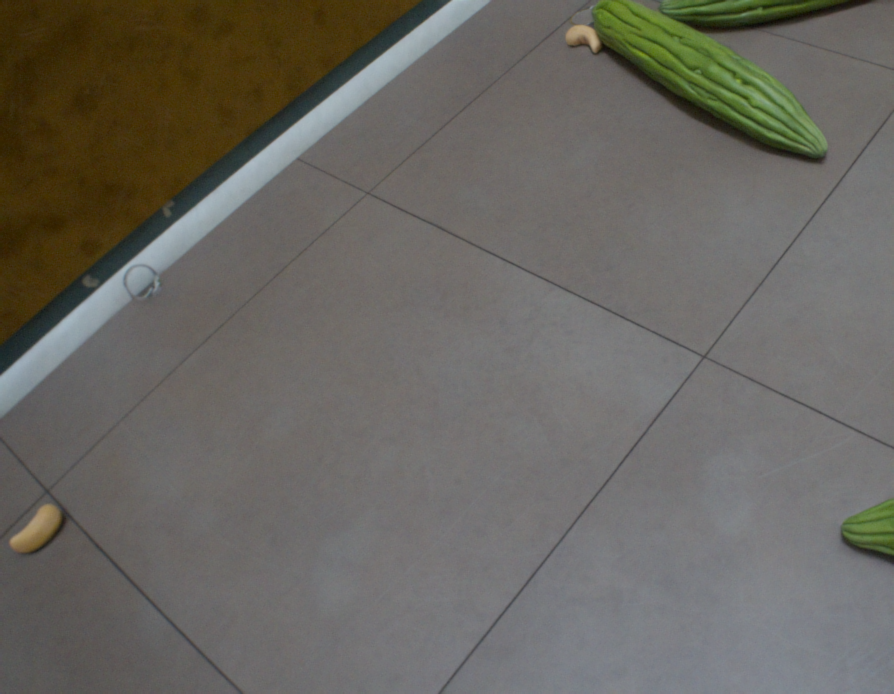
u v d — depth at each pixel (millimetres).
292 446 413
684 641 333
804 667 321
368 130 556
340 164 538
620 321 434
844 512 358
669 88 525
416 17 592
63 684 349
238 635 356
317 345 450
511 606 351
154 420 433
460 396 419
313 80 543
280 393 433
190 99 479
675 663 329
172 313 478
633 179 496
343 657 345
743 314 427
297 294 474
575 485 382
